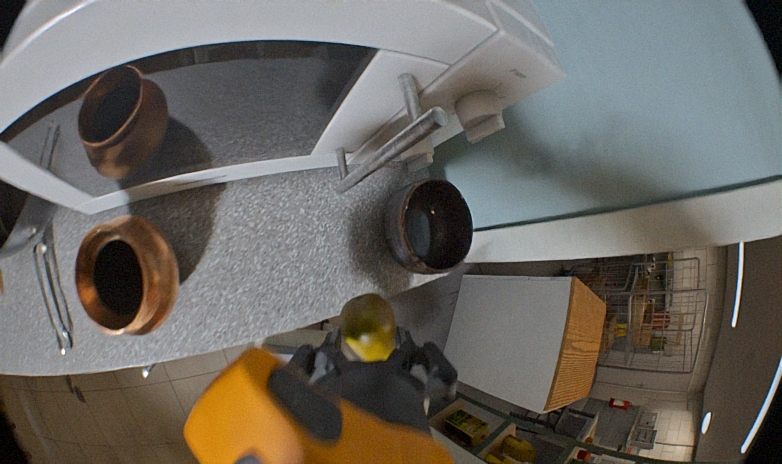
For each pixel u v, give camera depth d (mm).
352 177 232
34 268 98
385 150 176
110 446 459
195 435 64
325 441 63
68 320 131
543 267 2236
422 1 85
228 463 60
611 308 3113
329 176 334
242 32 77
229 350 958
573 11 253
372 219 359
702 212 155
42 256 111
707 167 142
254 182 285
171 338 215
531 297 1155
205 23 63
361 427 78
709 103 110
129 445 544
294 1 71
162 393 746
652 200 237
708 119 121
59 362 104
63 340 119
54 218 130
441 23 102
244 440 60
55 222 131
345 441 68
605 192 308
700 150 147
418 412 117
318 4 77
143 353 192
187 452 728
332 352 197
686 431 958
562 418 1544
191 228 243
